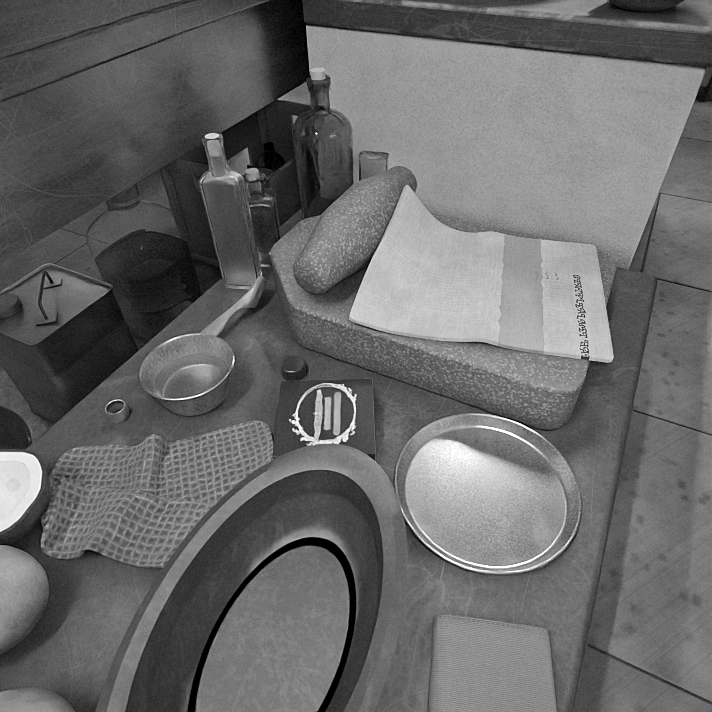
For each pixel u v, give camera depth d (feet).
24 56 1.512
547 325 1.918
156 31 1.870
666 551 3.306
